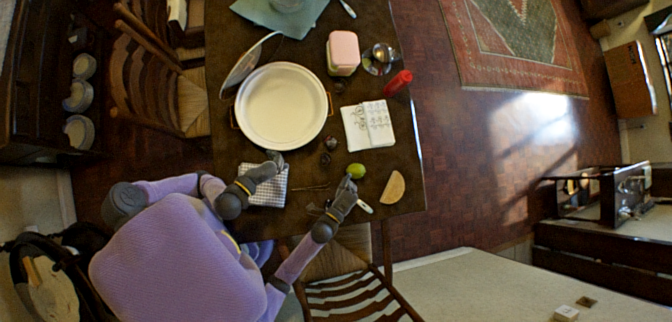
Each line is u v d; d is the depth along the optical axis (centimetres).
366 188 100.9
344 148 98.4
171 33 146.1
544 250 204.2
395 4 179.0
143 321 48.2
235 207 61.3
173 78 106.0
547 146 220.2
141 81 144.2
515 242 213.6
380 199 102.2
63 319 78.2
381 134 99.6
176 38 108.5
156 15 90.7
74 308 79.9
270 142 84.0
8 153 69.0
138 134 146.4
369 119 98.3
